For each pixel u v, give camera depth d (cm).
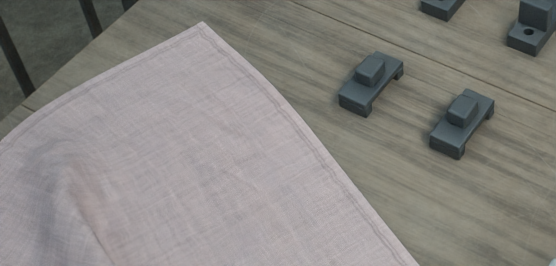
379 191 63.2
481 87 68.8
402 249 60.1
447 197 62.7
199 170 64.6
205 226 61.7
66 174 61.6
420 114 67.3
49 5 189.6
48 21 186.7
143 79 70.1
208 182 63.9
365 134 66.3
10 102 173.4
